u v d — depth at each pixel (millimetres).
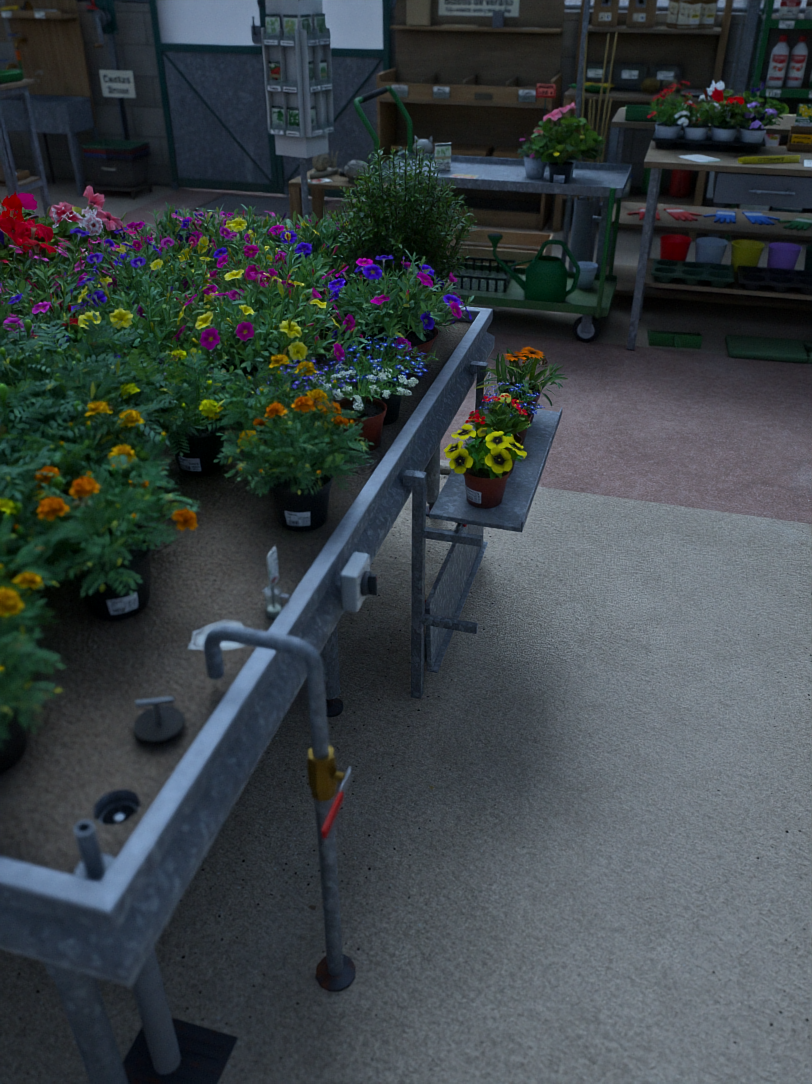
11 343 1905
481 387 2246
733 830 1853
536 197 6092
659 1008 1540
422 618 2046
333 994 1559
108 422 1563
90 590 1271
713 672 2261
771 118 3778
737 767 1997
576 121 3849
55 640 1381
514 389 2132
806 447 3296
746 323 4403
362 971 1594
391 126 6002
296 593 1428
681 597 2524
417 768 1992
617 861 1789
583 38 4179
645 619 2440
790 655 2317
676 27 5318
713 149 3840
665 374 3865
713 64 5537
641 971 1596
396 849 1811
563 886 1741
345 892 1728
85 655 1351
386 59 5990
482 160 4316
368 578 1524
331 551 1528
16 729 1143
